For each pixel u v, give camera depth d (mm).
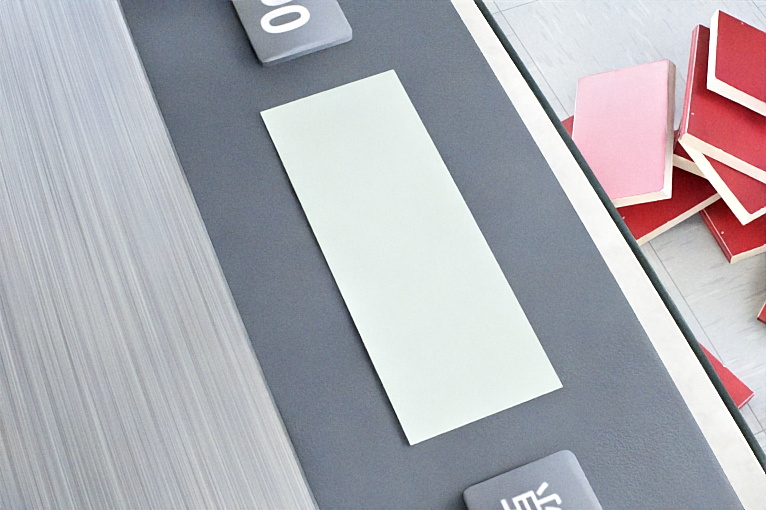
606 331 298
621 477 280
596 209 361
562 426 286
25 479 251
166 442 255
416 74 336
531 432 285
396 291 302
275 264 306
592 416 287
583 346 296
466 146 324
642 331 299
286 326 297
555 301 302
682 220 1409
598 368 293
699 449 283
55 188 286
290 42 338
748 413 1307
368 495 277
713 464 282
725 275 1390
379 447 283
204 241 280
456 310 300
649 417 287
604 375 292
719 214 1410
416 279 304
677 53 1549
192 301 272
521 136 326
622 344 296
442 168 320
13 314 270
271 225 311
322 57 338
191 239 279
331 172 319
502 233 311
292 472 253
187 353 265
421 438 283
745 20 1581
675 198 1406
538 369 292
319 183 317
